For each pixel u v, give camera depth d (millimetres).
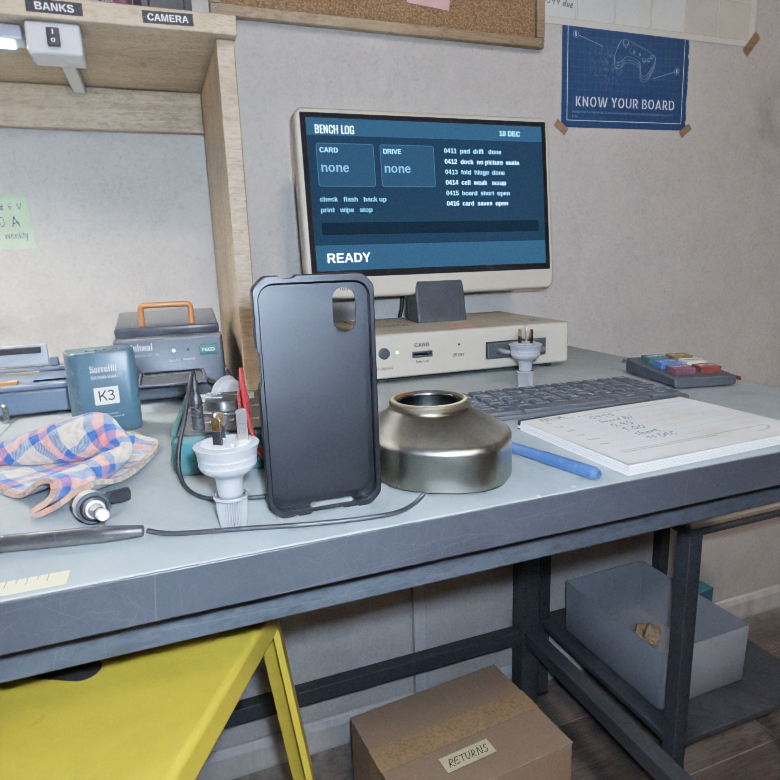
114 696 426
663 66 1199
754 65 1279
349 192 863
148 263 938
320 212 852
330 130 847
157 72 783
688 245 1306
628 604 1315
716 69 1246
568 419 572
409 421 440
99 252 911
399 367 801
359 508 406
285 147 977
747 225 1355
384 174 877
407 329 835
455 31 1026
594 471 440
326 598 415
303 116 834
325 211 854
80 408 586
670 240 1287
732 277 1368
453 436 424
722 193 1313
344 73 988
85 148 880
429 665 1179
